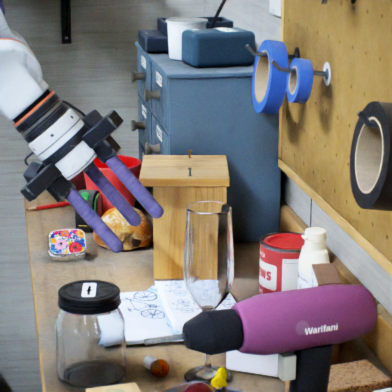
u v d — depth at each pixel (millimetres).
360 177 1149
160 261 1611
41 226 1872
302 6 1575
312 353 1004
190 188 1580
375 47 1272
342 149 1421
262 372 1284
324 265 1348
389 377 1281
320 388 1016
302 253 1407
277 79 1566
